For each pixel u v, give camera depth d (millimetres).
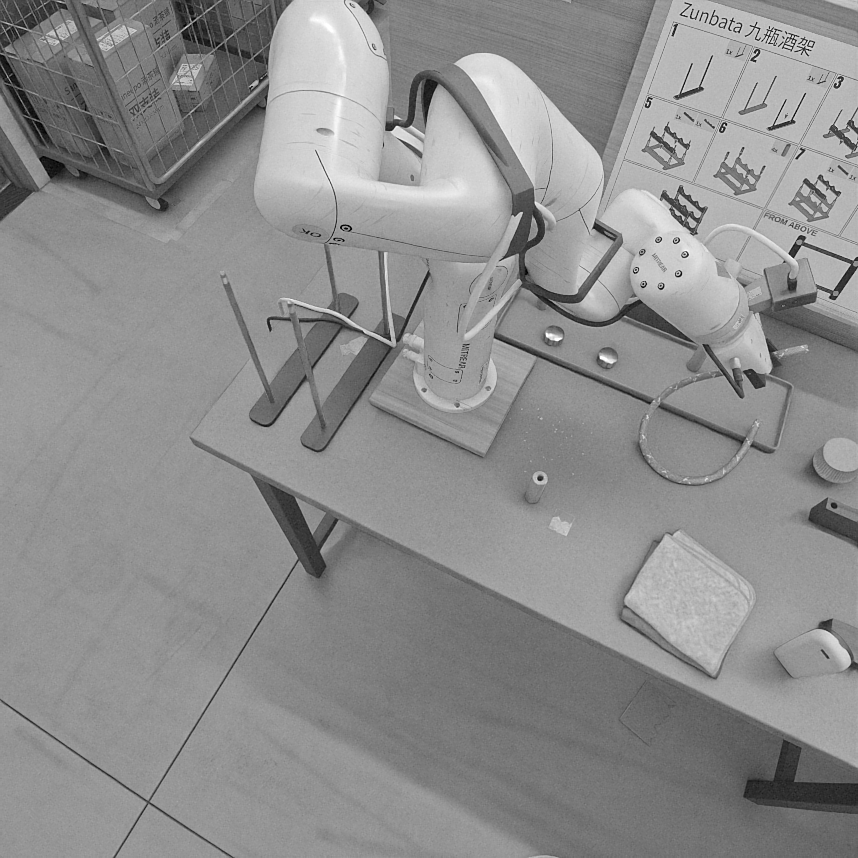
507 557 839
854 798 1031
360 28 417
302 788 1395
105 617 1564
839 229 799
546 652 1548
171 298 2051
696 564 822
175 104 2117
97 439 1801
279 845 1340
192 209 2247
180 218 2225
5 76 1999
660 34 756
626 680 1519
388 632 1564
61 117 1970
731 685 766
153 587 1603
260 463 898
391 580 1626
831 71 703
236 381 962
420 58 960
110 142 2059
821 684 767
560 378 976
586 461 909
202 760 1417
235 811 1369
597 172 514
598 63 840
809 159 767
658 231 597
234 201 2269
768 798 1292
